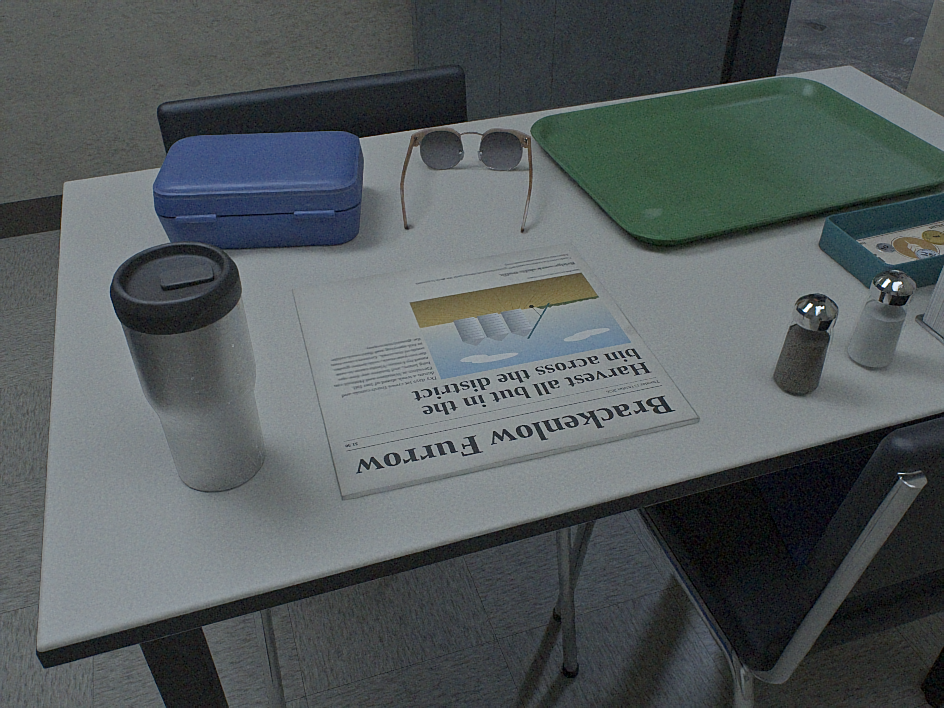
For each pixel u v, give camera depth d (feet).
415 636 4.617
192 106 3.569
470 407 2.364
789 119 3.773
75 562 1.997
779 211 3.167
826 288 2.808
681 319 2.688
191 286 1.882
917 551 2.465
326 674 4.452
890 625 2.977
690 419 2.342
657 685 4.386
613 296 2.786
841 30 11.696
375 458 2.219
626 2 7.636
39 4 6.793
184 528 2.071
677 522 3.251
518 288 2.797
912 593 2.994
